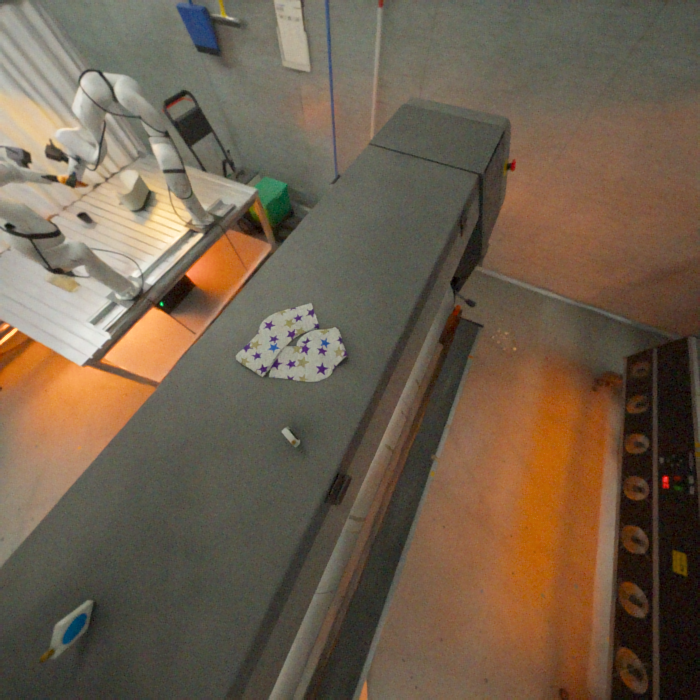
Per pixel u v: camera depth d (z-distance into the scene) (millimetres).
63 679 285
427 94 1476
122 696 279
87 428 1737
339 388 429
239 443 392
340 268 545
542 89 1256
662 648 845
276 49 1641
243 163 2607
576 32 1080
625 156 1313
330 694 713
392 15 1285
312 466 377
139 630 302
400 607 1327
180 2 1632
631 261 1699
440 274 588
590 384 1842
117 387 1862
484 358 1938
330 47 1445
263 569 326
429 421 1036
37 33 1278
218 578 322
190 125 1919
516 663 1235
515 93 1310
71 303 1285
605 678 1211
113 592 317
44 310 1268
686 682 769
